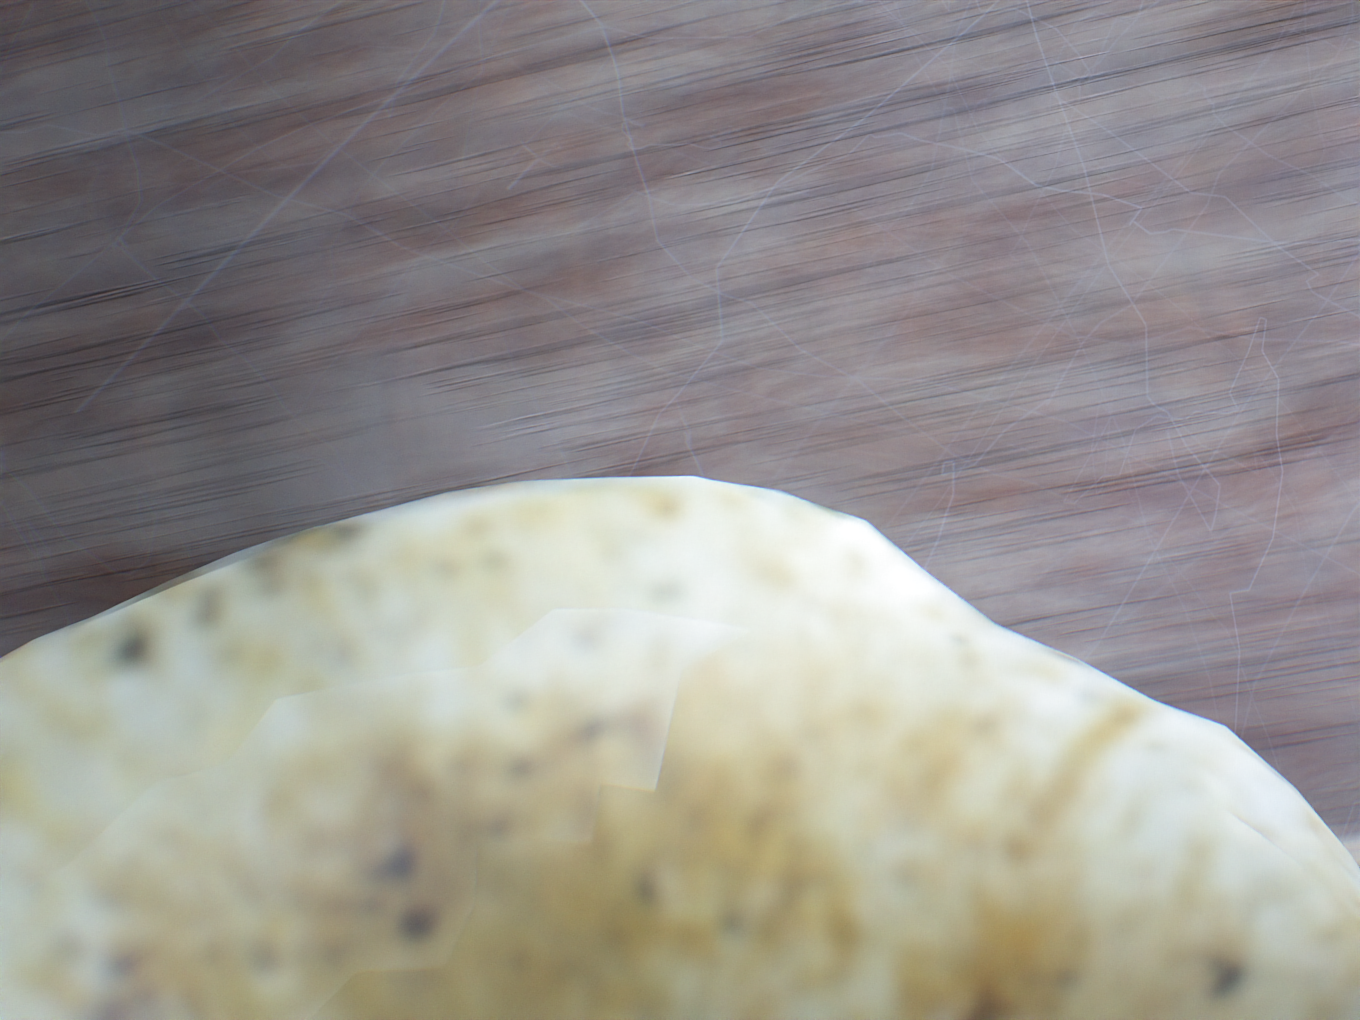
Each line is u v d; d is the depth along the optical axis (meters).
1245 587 0.196
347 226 0.217
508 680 0.099
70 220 0.224
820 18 0.207
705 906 0.098
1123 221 0.200
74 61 0.224
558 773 0.099
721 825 0.099
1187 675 0.197
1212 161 0.199
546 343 0.212
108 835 0.094
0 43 0.226
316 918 0.096
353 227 0.217
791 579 0.103
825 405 0.205
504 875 0.098
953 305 0.203
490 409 0.213
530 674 0.099
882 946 0.098
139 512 0.220
